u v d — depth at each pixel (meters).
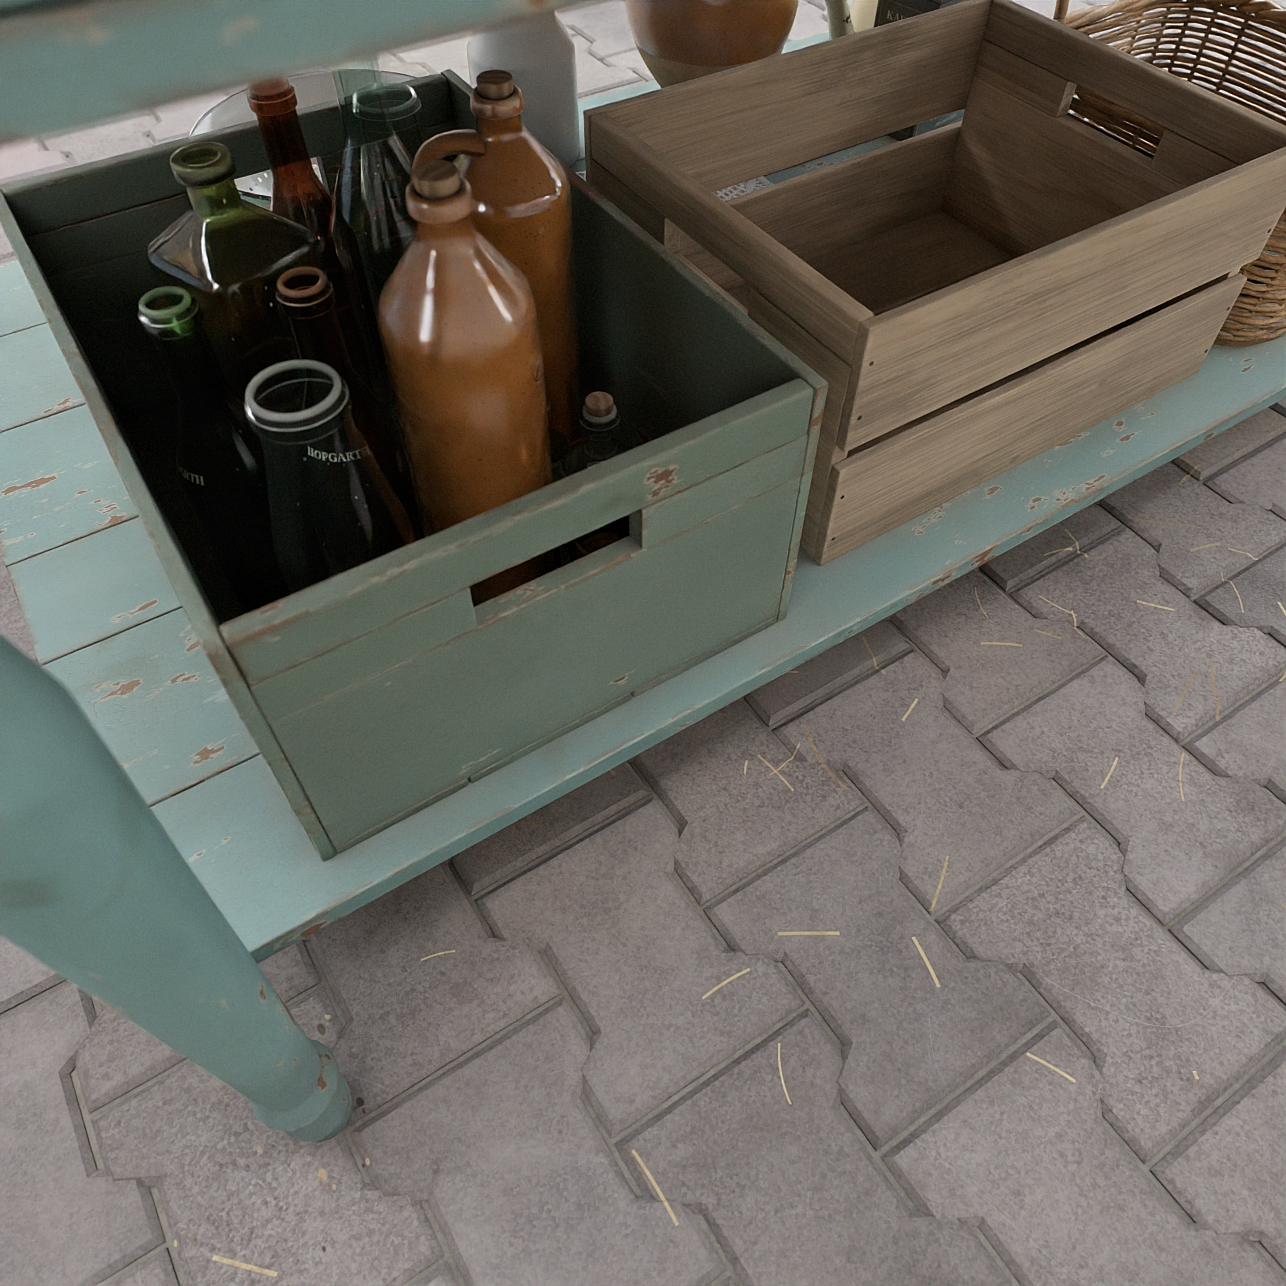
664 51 1.029
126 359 0.774
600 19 1.748
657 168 0.683
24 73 0.177
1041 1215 0.623
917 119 0.914
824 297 0.591
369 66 1.629
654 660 0.634
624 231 0.637
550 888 0.754
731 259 0.654
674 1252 0.609
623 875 0.761
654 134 0.770
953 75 0.902
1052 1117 0.658
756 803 0.800
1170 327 0.779
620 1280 0.600
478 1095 0.664
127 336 0.762
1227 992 0.709
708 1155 0.643
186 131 1.488
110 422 0.515
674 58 1.030
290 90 0.970
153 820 0.374
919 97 0.897
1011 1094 0.666
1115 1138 0.656
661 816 0.792
